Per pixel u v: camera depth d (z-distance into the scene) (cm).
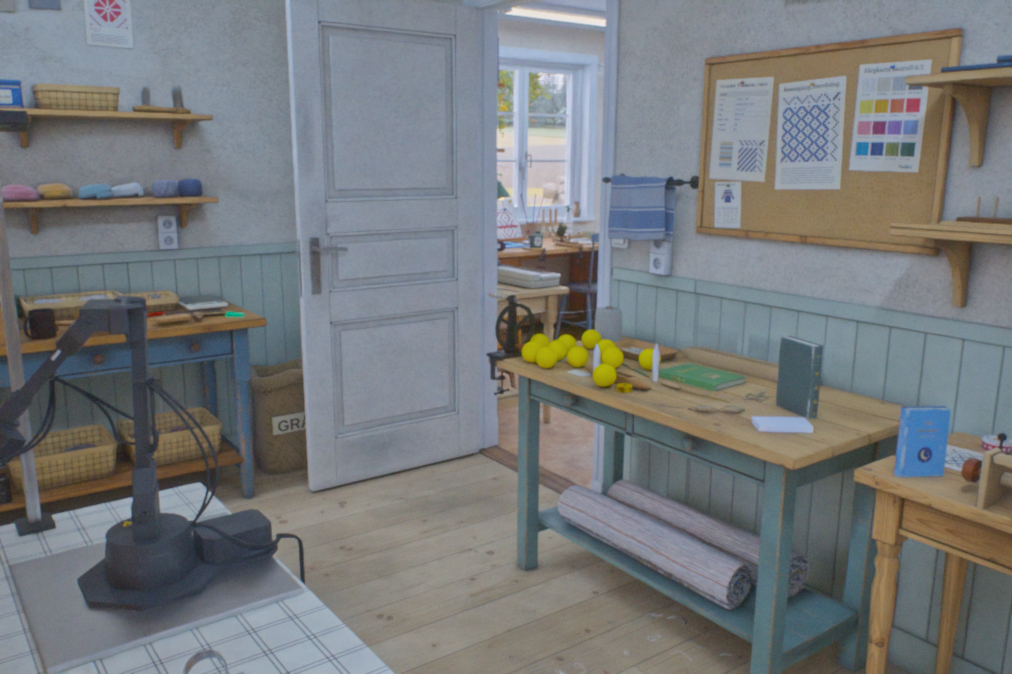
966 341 205.9
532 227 636.5
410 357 363.8
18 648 116.0
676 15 267.9
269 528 140.9
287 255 388.5
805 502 250.1
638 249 294.5
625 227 285.1
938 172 204.6
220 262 371.0
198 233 363.2
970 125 194.4
